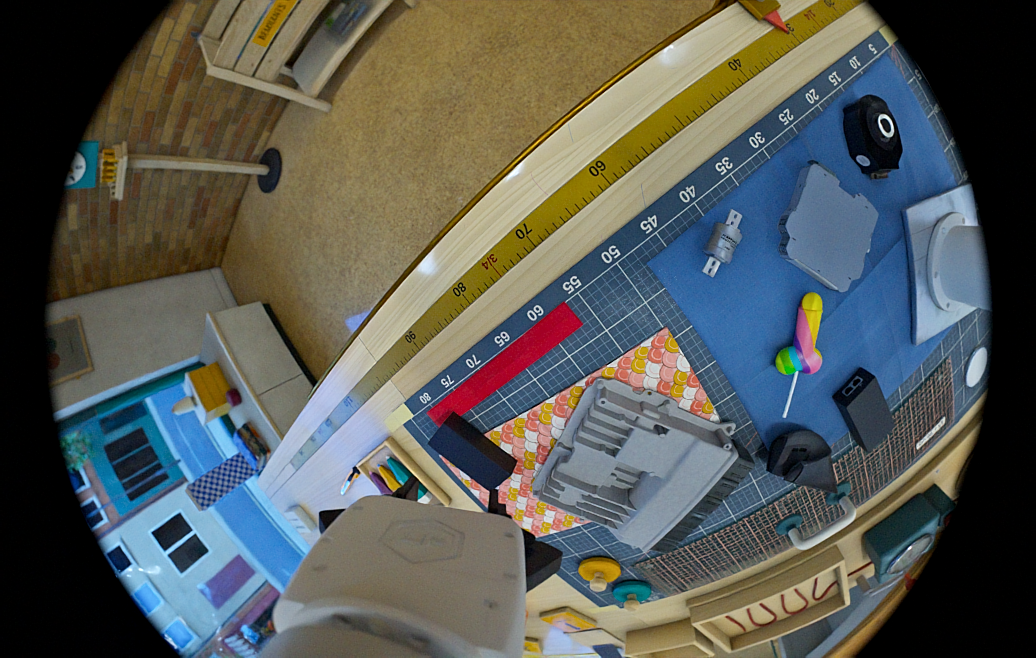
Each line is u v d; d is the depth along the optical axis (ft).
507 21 3.158
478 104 3.637
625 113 0.805
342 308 5.212
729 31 0.607
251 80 2.614
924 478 0.628
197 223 4.765
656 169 0.830
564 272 0.998
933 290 0.514
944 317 0.520
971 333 0.471
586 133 0.857
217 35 2.123
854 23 0.395
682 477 0.912
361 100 4.043
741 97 0.676
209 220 5.036
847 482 0.817
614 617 1.464
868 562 0.806
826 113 0.575
